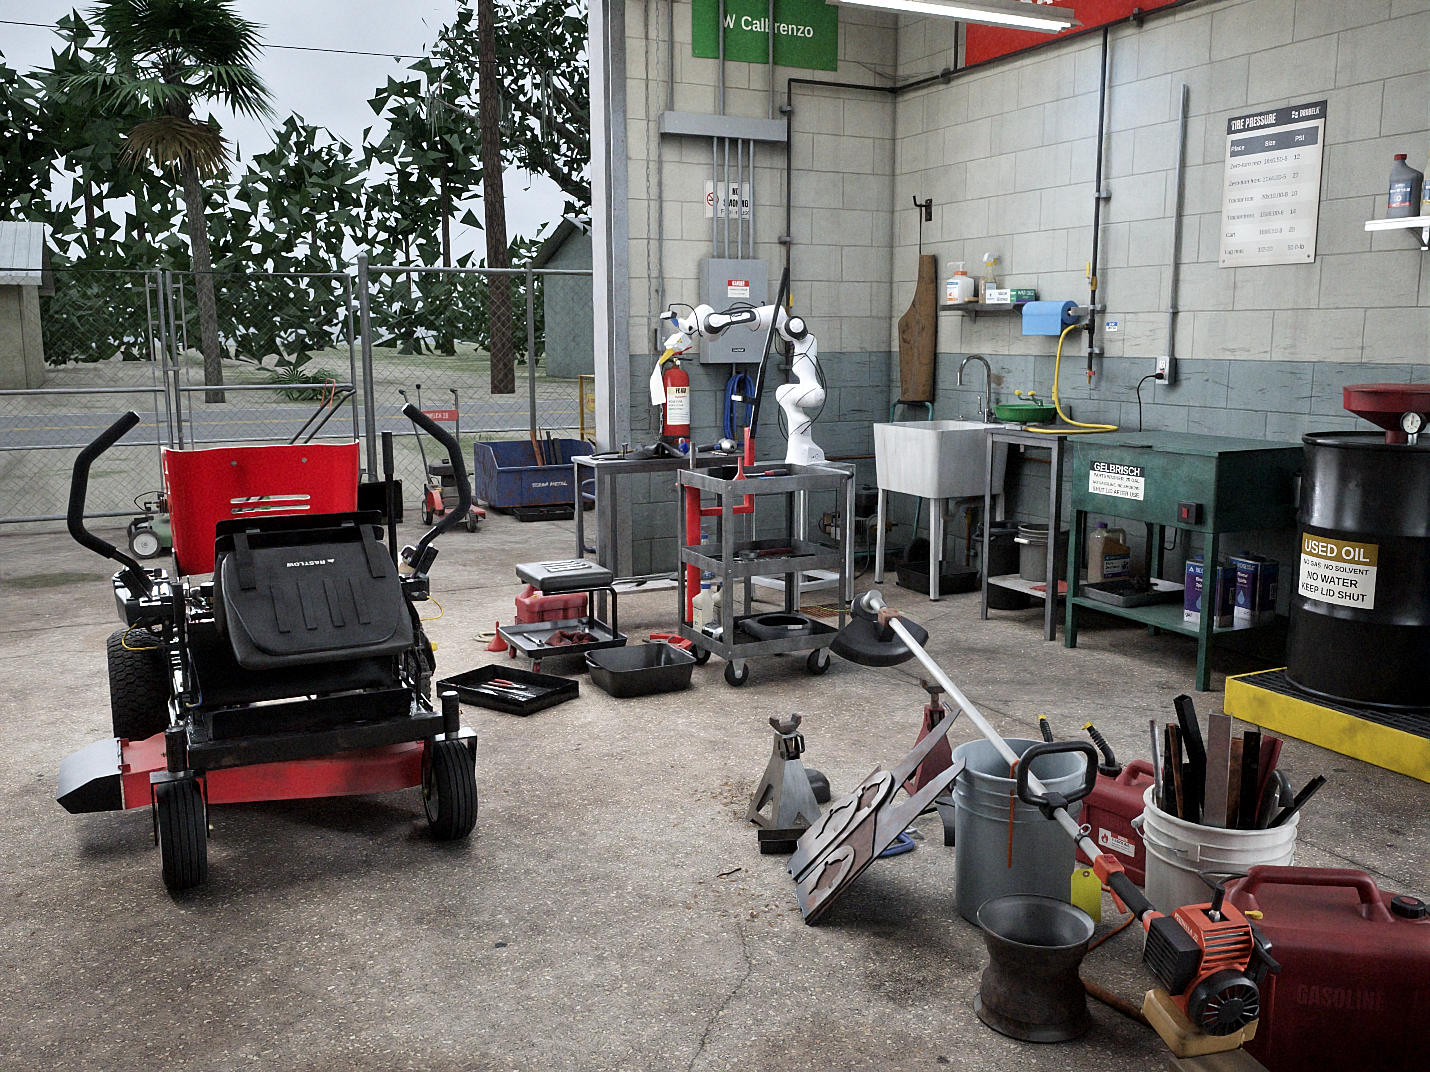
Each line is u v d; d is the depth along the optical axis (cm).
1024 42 613.1
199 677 335.4
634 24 639.5
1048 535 537.5
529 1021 244.0
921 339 694.6
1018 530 591.0
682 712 441.5
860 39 698.7
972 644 536.5
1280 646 504.3
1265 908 227.1
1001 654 519.8
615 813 349.2
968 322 669.8
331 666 350.6
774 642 473.9
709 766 386.7
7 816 347.8
